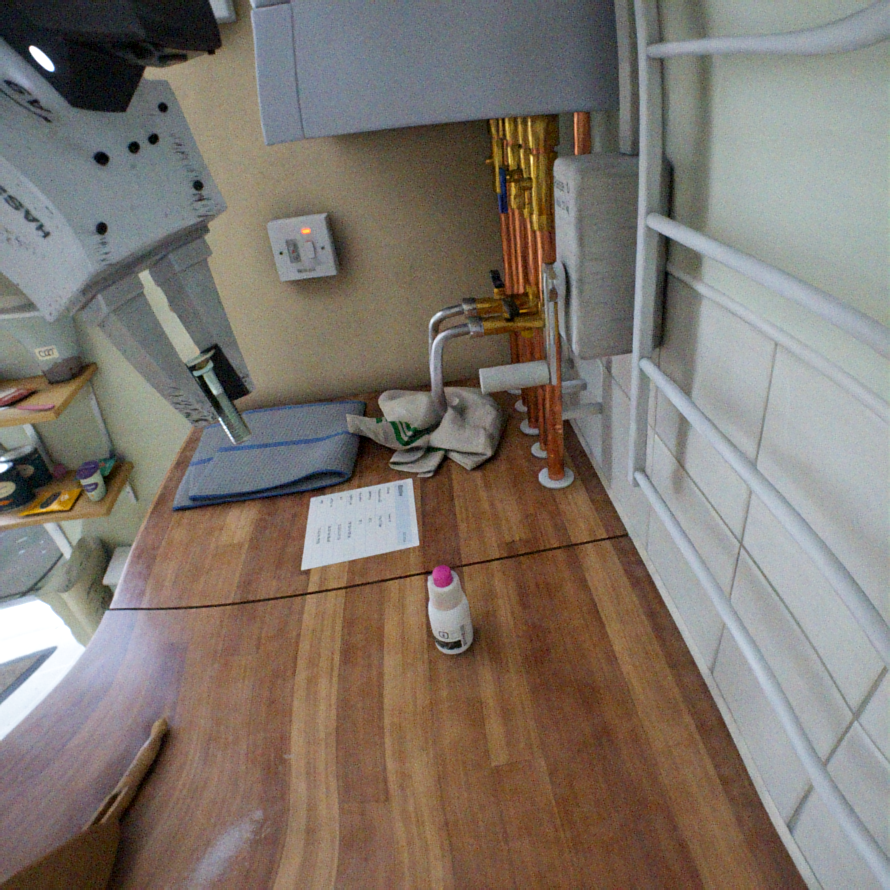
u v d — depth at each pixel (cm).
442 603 46.6
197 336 29.2
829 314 20.6
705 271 37.0
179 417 138.8
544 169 51.6
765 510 34.0
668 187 39.5
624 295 42.7
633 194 39.1
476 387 95.1
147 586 57.8
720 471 39.2
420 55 40.5
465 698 45.7
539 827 35.1
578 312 42.9
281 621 53.9
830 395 26.4
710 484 41.0
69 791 39.0
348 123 42.0
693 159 36.1
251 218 79.9
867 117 19.3
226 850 34.0
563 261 44.5
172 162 25.7
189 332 29.3
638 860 31.8
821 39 16.6
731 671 41.2
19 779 40.7
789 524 25.4
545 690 45.9
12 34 20.4
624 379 56.9
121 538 152.3
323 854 33.1
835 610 27.4
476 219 86.0
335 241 83.8
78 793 38.8
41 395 110.9
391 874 32.0
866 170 20.5
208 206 27.7
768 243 29.5
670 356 44.8
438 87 41.9
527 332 73.6
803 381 28.5
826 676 28.1
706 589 35.8
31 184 19.2
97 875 33.5
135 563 61.1
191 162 26.9
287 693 46.4
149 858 34.8
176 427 139.9
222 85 69.5
